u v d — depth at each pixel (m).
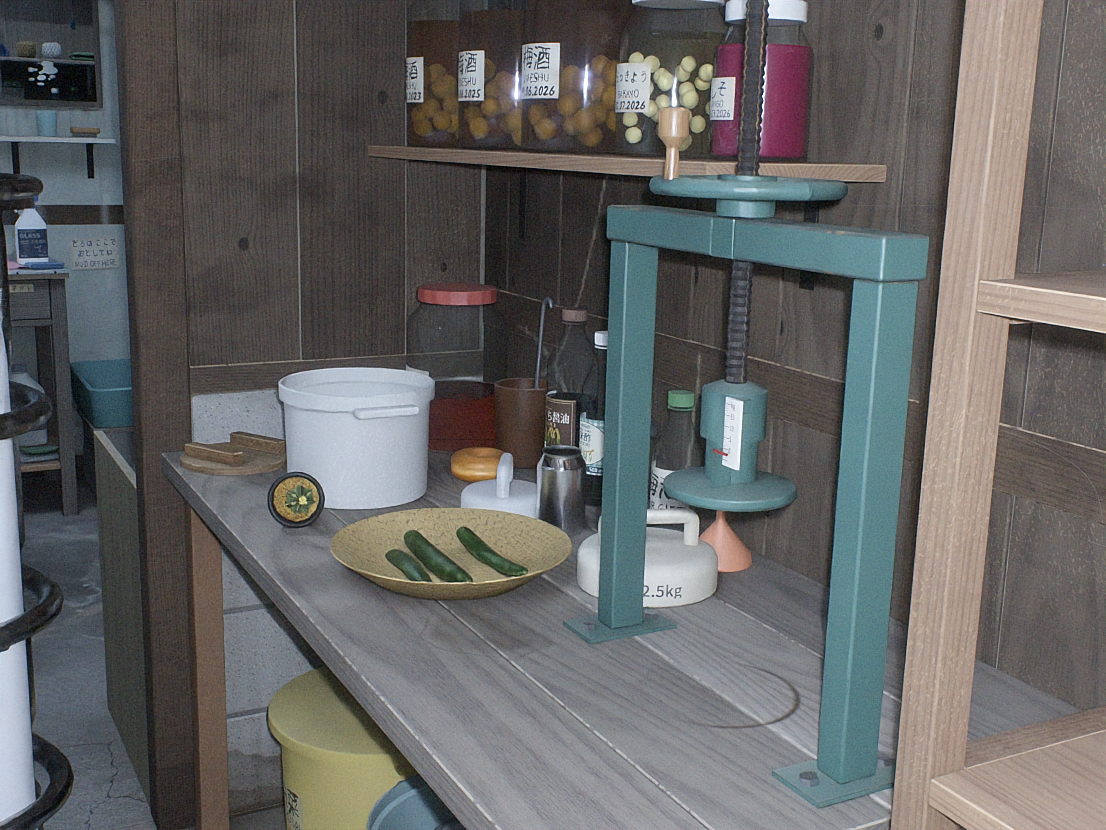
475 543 1.590
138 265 2.066
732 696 1.223
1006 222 0.799
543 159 1.590
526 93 1.679
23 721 1.358
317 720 1.972
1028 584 1.271
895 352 0.980
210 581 2.092
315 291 2.216
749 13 1.090
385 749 1.890
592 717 1.172
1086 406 1.194
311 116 2.152
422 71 2.001
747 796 1.038
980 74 0.781
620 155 1.667
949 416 0.826
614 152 1.911
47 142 4.369
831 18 1.463
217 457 1.981
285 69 2.117
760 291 1.621
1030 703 1.227
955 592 0.845
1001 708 1.214
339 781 1.914
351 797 1.916
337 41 2.147
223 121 2.087
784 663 1.304
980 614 1.332
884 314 0.967
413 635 1.352
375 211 2.238
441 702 1.194
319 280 2.215
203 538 2.072
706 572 1.467
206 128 2.076
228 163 2.104
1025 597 1.276
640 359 1.314
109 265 4.540
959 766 0.882
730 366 1.156
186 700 2.253
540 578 1.538
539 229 2.146
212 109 2.075
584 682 1.247
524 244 2.199
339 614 1.405
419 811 1.832
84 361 4.538
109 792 2.428
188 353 2.135
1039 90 1.214
